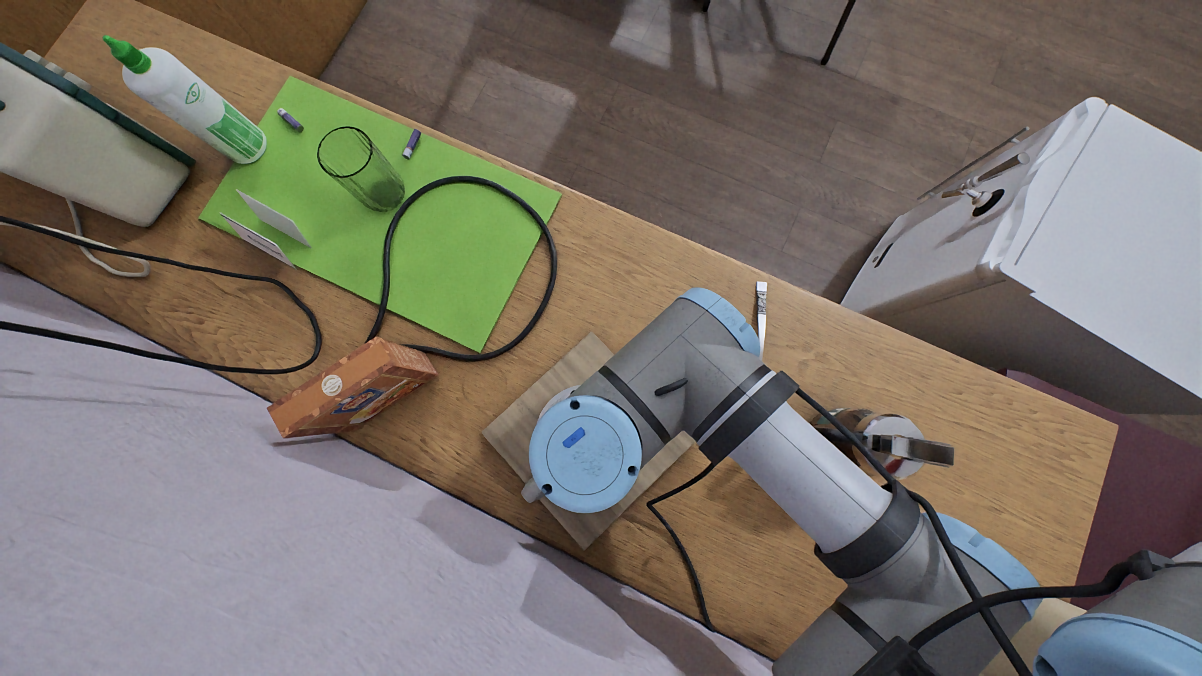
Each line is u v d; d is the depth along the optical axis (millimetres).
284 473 392
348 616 256
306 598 255
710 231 1454
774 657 497
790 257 1433
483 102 1550
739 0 1597
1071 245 837
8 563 192
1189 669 140
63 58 647
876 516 292
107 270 585
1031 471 524
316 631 235
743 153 1497
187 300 582
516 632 320
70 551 212
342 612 257
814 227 1448
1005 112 1502
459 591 337
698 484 530
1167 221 841
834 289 1412
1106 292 821
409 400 554
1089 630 162
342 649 231
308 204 596
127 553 227
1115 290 821
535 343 562
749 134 1508
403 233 586
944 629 249
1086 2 1565
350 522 362
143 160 542
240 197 599
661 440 351
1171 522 729
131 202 552
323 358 565
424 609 296
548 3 1612
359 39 1603
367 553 329
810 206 1461
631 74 1556
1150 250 832
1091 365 878
